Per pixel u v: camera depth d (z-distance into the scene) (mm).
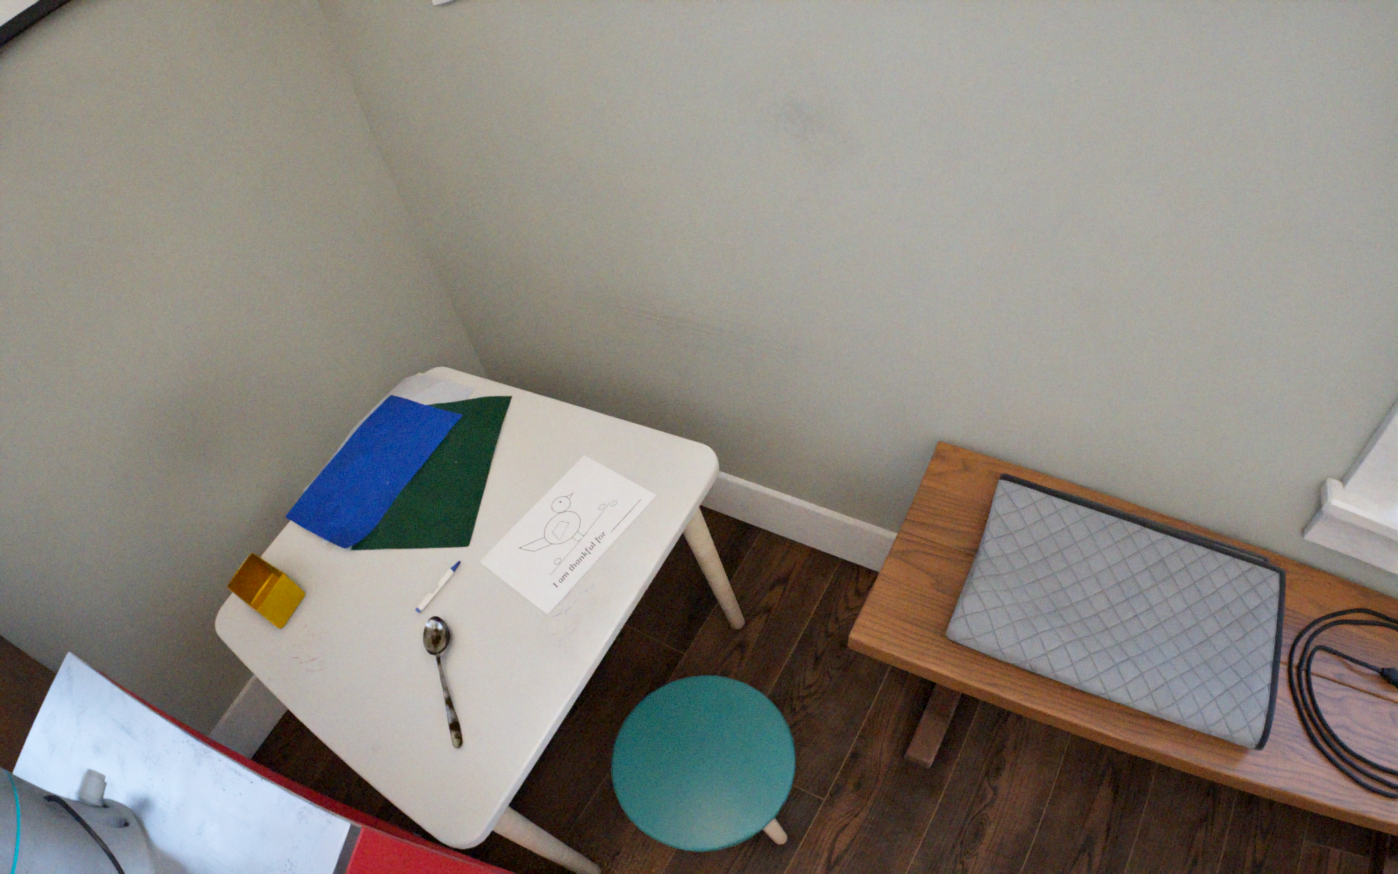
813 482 1246
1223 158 477
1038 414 845
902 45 585
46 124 596
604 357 1301
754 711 910
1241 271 542
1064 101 537
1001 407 874
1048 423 846
